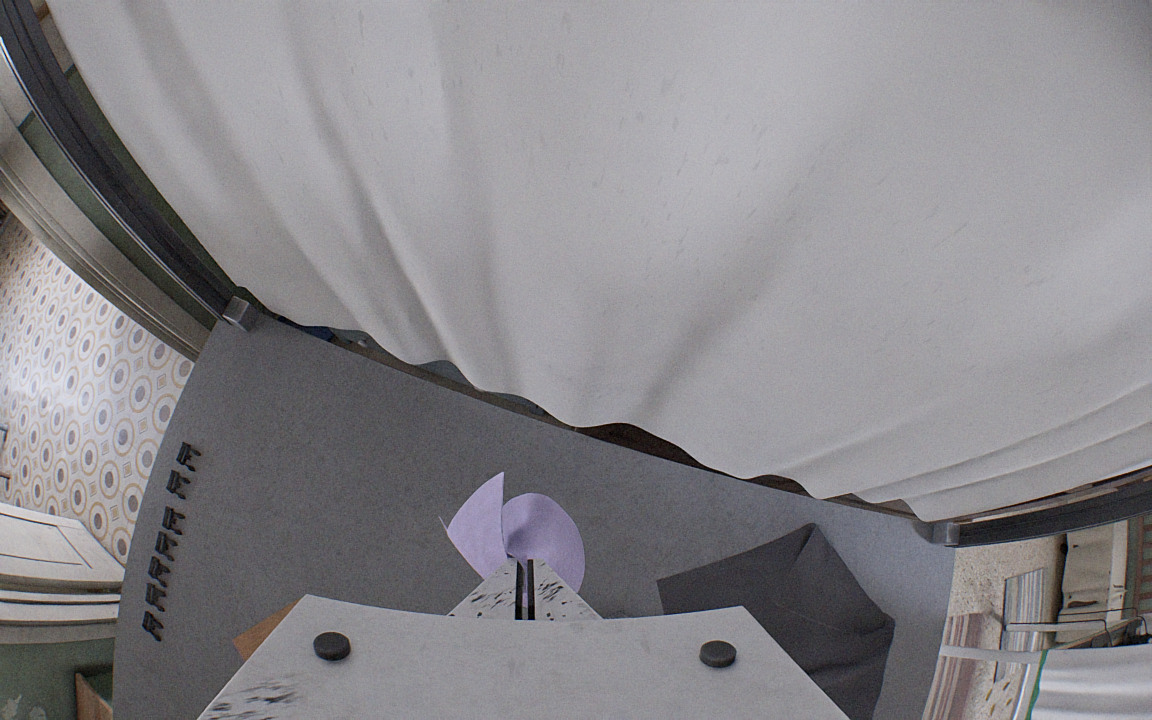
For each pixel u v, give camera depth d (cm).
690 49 12.2
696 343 33.9
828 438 38.0
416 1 13.2
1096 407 19.1
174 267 37.9
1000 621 131.5
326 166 24.5
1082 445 24.5
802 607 51.1
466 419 54.9
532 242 25.4
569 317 30.5
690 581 50.9
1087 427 23.0
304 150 22.8
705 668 5.5
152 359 117.7
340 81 16.9
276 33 14.9
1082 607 112.5
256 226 35.1
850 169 15.8
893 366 24.2
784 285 23.9
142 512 38.0
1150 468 34.5
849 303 22.1
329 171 25.0
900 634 50.7
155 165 25.5
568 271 25.7
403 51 15.3
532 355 42.0
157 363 117.9
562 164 18.5
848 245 19.1
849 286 21.1
